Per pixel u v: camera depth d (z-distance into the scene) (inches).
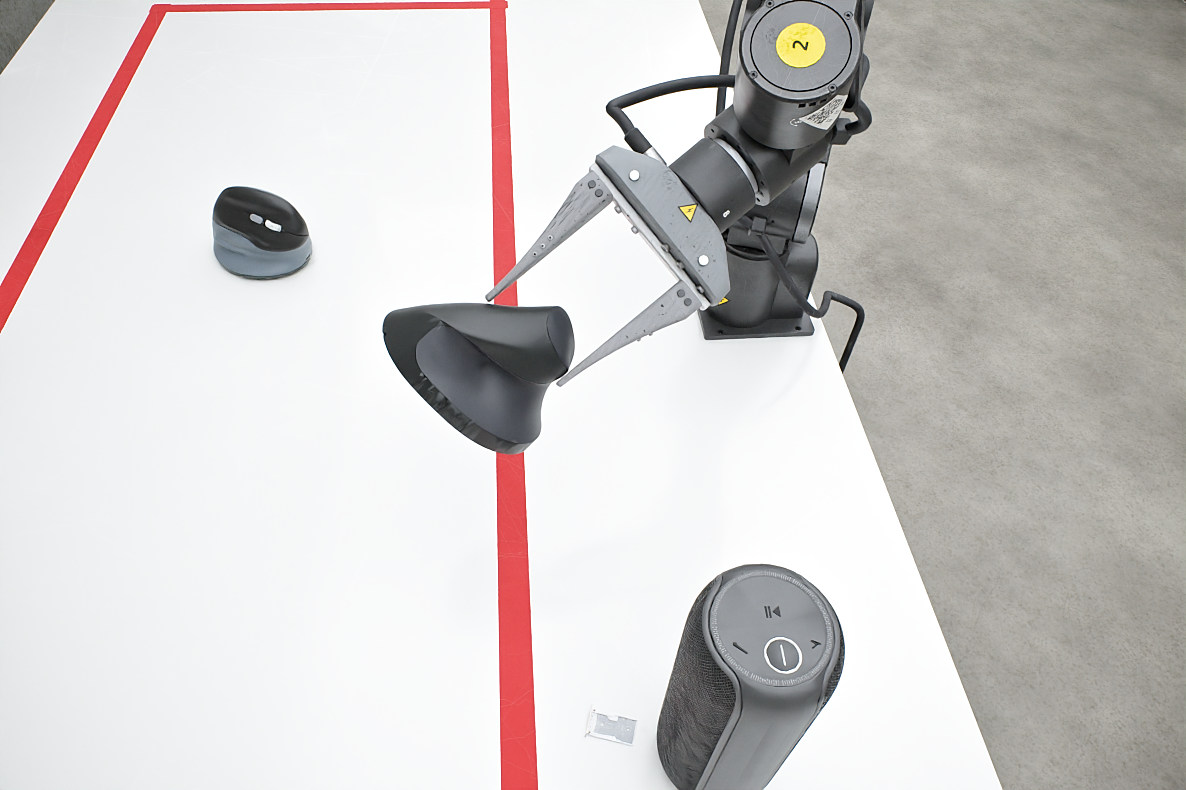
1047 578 56.86
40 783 18.48
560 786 18.79
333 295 29.10
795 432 25.75
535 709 19.91
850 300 29.19
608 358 27.55
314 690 20.03
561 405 26.15
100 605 21.28
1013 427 65.58
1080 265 79.01
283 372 26.68
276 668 20.35
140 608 21.26
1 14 47.93
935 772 19.26
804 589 14.44
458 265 30.36
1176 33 111.78
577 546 22.86
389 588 21.85
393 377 26.69
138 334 27.56
